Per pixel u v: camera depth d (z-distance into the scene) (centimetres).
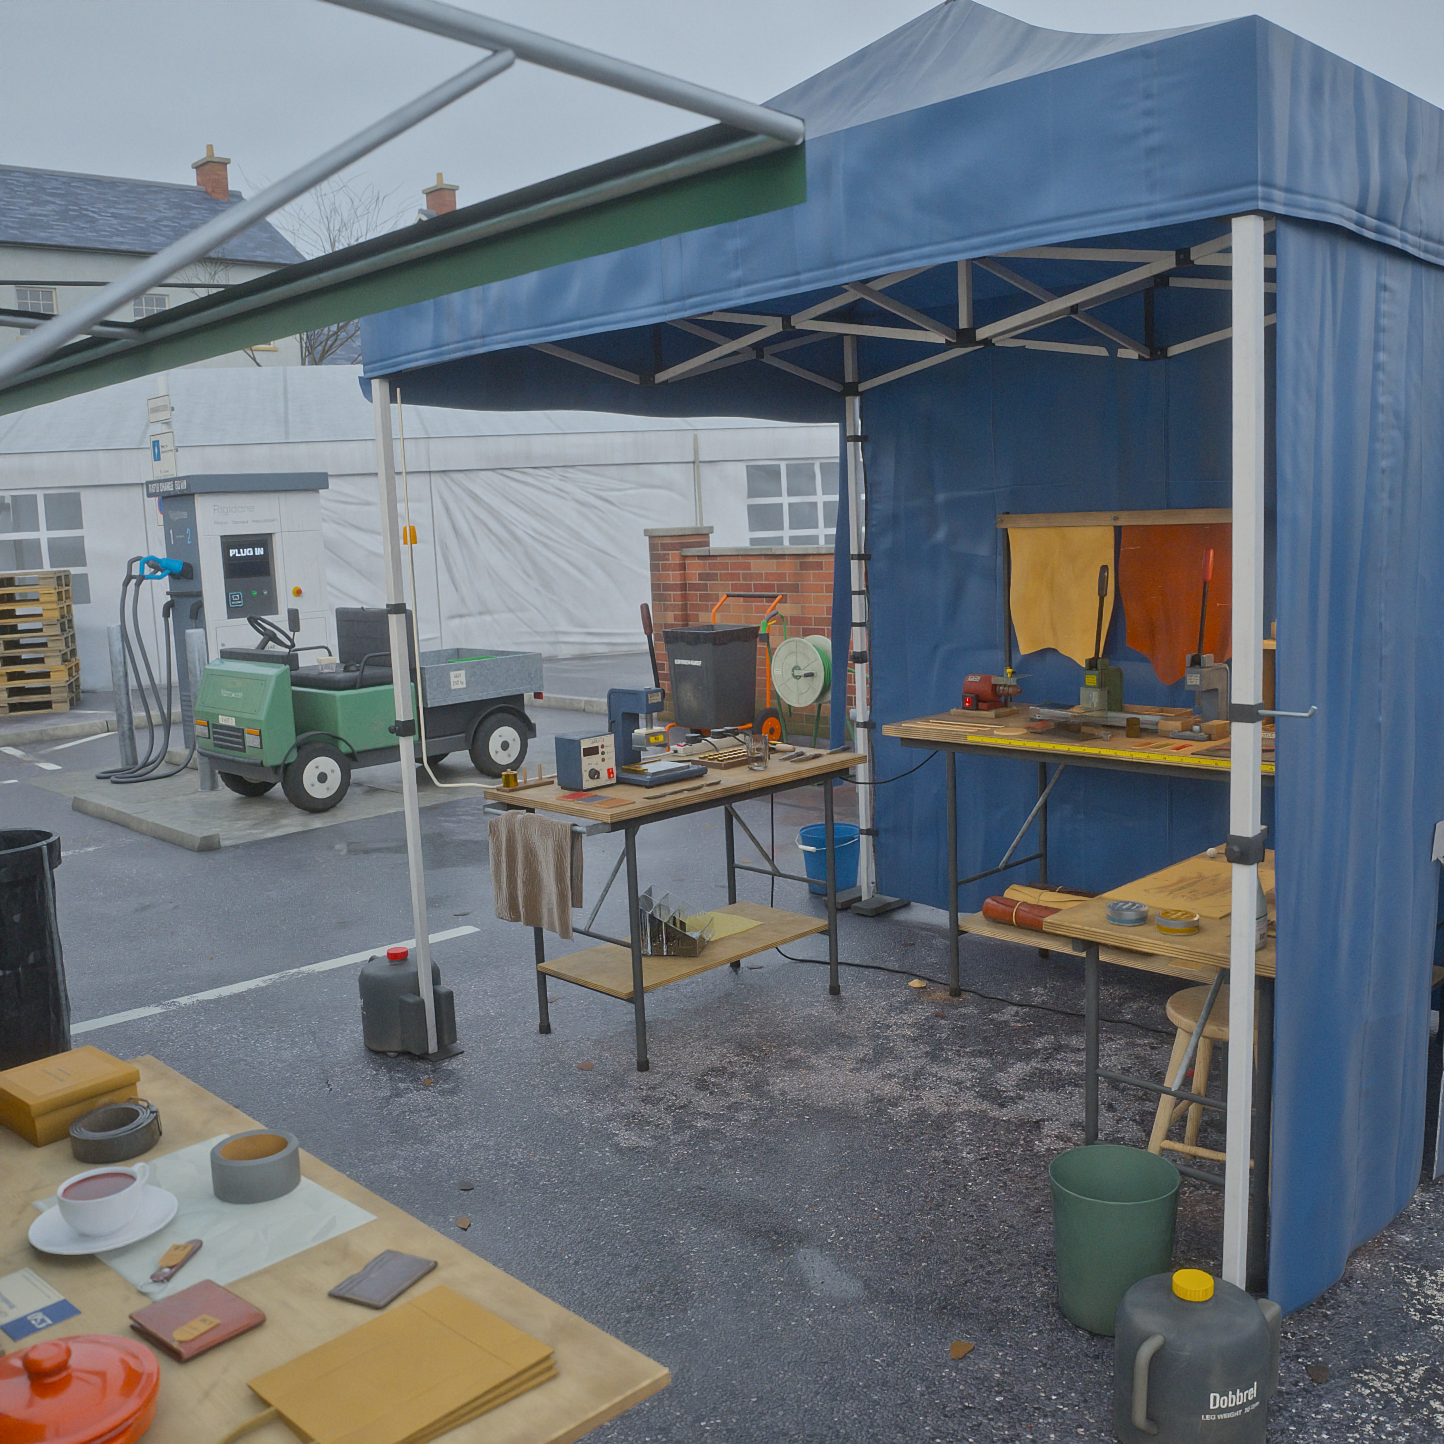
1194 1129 325.1
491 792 413.6
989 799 506.6
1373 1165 275.6
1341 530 238.3
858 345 523.9
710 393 479.2
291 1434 121.8
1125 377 445.6
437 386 405.1
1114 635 461.6
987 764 505.1
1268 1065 264.2
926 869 532.2
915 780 530.8
